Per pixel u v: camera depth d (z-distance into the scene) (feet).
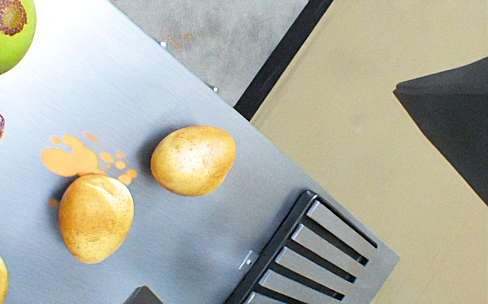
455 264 2.732
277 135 4.366
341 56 4.362
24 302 1.303
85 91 1.231
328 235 2.220
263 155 1.757
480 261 2.619
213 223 1.717
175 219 1.595
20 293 1.284
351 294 2.671
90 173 1.327
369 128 3.751
